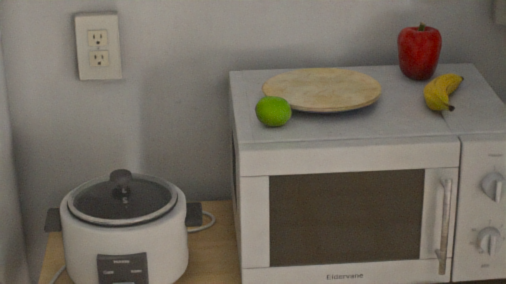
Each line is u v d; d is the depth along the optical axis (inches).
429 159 63.43
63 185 79.74
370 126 65.34
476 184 64.35
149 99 77.34
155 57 76.05
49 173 79.25
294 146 62.92
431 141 63.26
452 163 63.65
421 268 66.57
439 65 75.48
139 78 76.63
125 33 75.16
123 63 76.08
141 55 75.92
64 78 76.24
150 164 79.49
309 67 77.13
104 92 76.89
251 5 74.92
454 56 77.49
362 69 74.90
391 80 72.77
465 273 66.96
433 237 65.69
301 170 63.17
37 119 77.41
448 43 77.04
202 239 74.30
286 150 62.59
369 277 66.57
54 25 74.56
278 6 75.08
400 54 72.31
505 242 66.21
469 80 72.58
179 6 74.61
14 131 77.67
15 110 77.00
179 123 78.28
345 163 63.17
